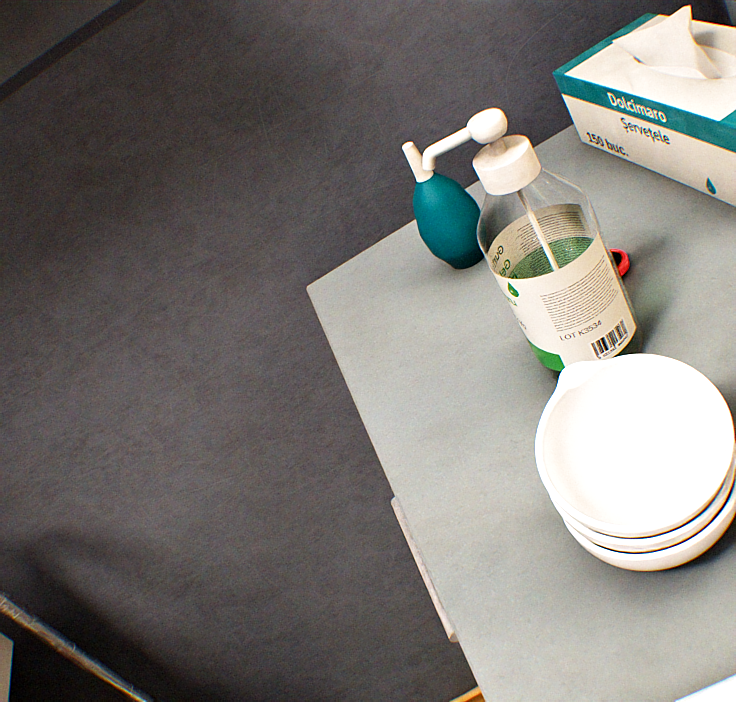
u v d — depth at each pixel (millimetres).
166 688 1063
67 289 745
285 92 708
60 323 760
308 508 958
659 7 754
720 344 456
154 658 1026
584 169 671
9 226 698
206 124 704
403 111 746
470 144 780
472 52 733
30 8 610
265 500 935
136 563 934
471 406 525
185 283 775
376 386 590
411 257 700
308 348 848
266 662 1084
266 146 729
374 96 731
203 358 821
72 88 654
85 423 822
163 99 682
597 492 371
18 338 755
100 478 861
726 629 331
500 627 393
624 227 585
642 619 357
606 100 612
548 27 738
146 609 976
